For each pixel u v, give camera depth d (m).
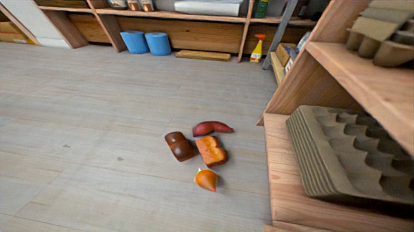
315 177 0.293
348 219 0.286
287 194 0.319
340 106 0.456
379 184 0.257
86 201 0.386
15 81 0.857
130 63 1.128
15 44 1.395
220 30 1.155
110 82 0.886
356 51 0.256
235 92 0.846
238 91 0.856
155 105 0.723
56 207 0.373
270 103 0.494
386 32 0.174
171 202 0.391
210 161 0.433
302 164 0.341
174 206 0.384
